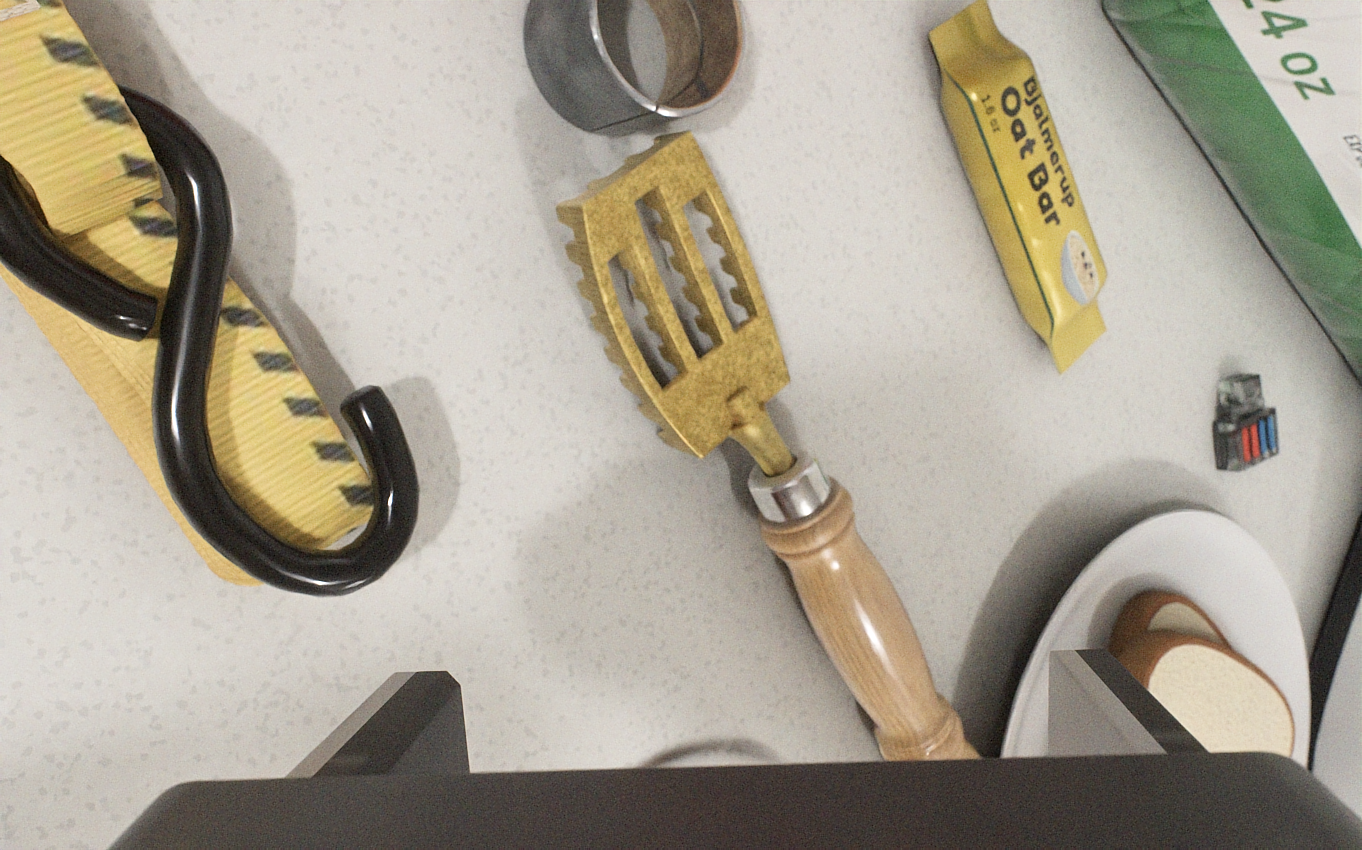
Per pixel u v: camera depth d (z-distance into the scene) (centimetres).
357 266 27.0
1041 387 41.4
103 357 23.5
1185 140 45.6
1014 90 36.7
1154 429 45.5
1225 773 9.0
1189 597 45.9
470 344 28.8
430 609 28.5
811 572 32.7
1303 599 52.8
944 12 37.6
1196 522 44.1
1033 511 41.5
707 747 33.6
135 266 22.8
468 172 28.5
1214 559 45.9
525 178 29.4
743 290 31.9
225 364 23.8
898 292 37.1
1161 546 43.7
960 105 36.4
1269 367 50.1
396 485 24.9
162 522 24.9
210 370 22.9
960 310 38.8
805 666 35.7
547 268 29.9
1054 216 38.1
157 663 25.0
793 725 35.5
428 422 28.2
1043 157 37.7
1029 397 41.0
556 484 30.4
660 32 31.4
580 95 28.4
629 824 8.7
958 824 8.5
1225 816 8.4
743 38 29.0
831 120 35.1
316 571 24.1
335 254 26.7
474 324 28.8
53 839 24.1
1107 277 40.3
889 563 37.5
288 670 26.6
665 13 30.9
